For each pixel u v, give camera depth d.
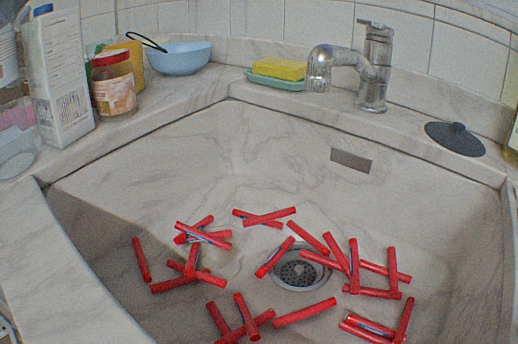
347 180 0.471
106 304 0.154
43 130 0.322
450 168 0.349
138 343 0.134
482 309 0.200
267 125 0.525
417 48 0.419
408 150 0.383
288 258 0.456
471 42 0.348
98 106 0.379
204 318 0.338
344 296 0.369
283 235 0.475
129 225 0.446
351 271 0.371
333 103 0.458
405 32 0.419
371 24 0.314
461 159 0.333
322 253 0.430
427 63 0.420
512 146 0.301
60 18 0.254
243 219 0.506
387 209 0.445
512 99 0.335
